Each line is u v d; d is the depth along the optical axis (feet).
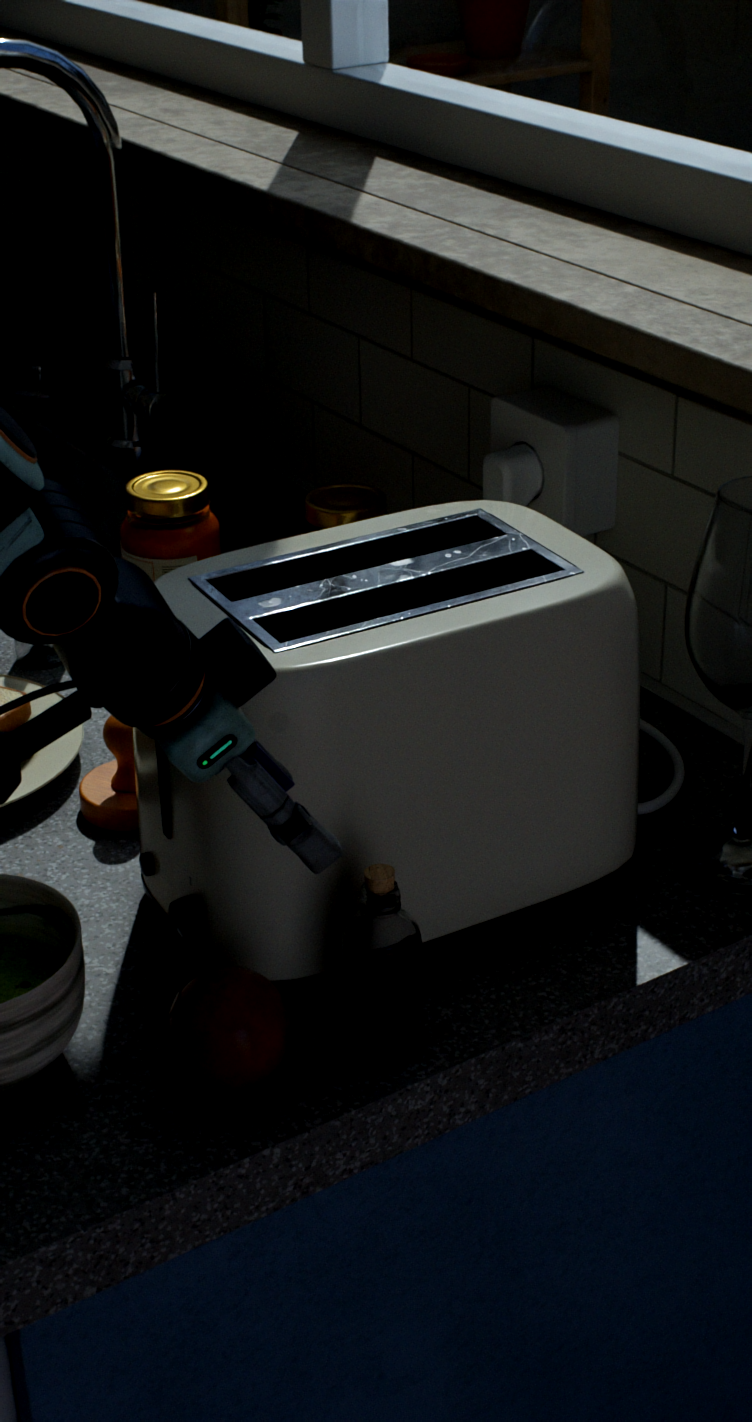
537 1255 3.459
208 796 3.137
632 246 4.299
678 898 3.543
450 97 5.013
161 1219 2.898
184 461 5.562
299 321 5.217
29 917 3.217
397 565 3.356
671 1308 3.771
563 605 3.225
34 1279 2.803
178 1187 2.892
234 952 3.242
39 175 6.424
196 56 6.025
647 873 3.619
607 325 3.837
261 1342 3.136
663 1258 3.687
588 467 4.162
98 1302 2.894
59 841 3.765
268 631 3.207
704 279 4.055
